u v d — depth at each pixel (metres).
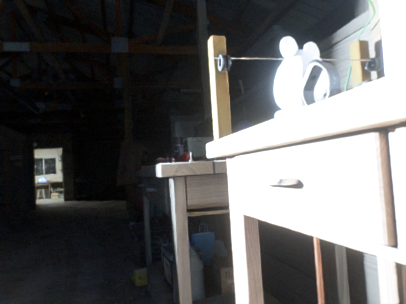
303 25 6.054
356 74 1.008
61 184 16.881
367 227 0.370
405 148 0.316
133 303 2.330
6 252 4.308
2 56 10.033
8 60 10.060
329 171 0.432
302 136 0.434
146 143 17.949
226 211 1.166
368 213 0.367
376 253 0.375
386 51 0.381
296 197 0.517
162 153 10.647
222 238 2.832
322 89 0.507
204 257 2.396
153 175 1.201
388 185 0.351
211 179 1.069
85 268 3.311
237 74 9.086
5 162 10.290
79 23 8.109
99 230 5.598
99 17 7.818
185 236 1.040
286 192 0.548
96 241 4.677
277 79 0.537
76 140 15.415
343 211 0.409
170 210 1.115
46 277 3.085
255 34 5.313
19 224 7.093
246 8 5.984
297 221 0.518
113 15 7.541
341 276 1.147
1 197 10.235
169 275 1.949
